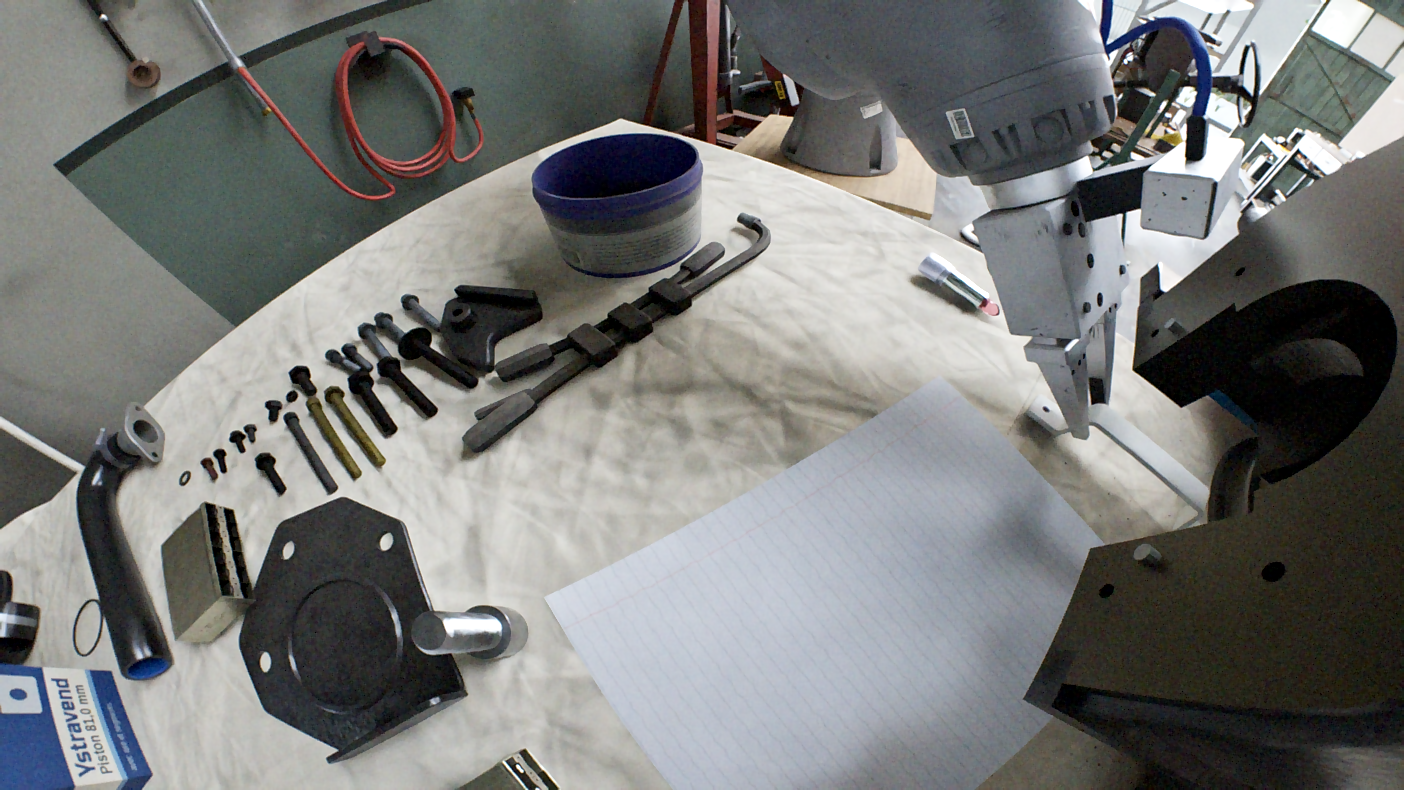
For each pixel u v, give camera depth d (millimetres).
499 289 300
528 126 1303
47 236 388
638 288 327
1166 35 816
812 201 395
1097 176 138
